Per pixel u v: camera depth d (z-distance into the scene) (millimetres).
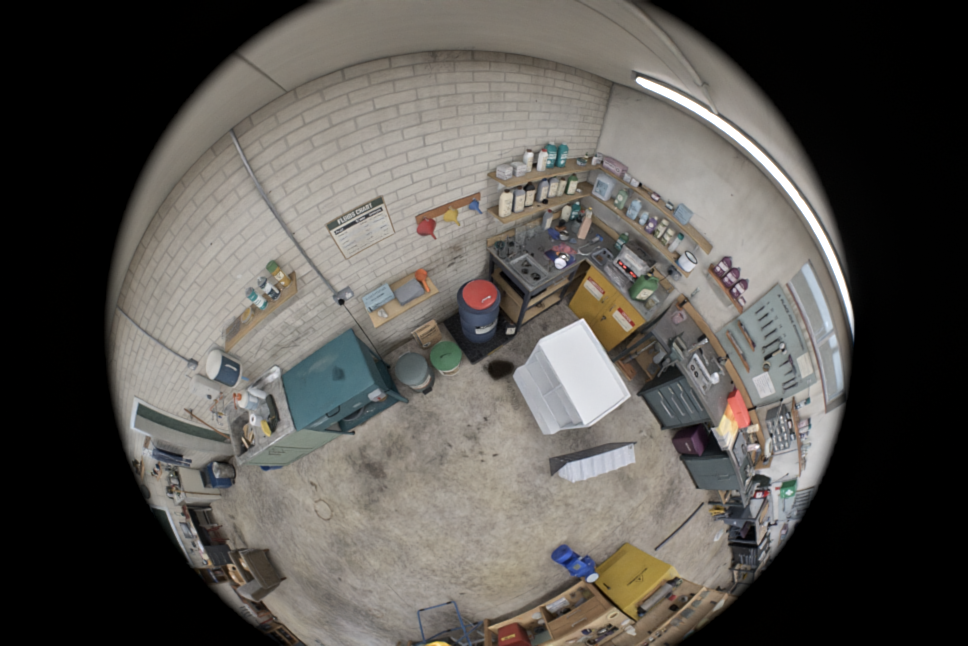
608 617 480
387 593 1184
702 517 1307
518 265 1935
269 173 574
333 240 1132
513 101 938
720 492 1194
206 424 981
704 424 1683
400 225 1364
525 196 1591
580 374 1543
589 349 1627
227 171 381
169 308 428
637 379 2333
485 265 2318
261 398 1366
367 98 581
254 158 455
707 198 983
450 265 2005
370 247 1353
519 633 697
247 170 470
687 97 220
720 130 371
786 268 504
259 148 437
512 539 1617
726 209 869
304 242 1004
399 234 1418
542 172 1412
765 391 920
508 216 1630
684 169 1014
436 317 2560
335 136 662
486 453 2048
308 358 1524
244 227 660
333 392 1412
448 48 455
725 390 1324
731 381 1345
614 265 1972
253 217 668
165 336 443
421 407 2255
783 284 580
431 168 1139
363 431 2118
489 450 2061
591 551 1455
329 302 1463
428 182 1215
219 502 1193
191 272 501
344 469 1909
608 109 1170
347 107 569
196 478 948
